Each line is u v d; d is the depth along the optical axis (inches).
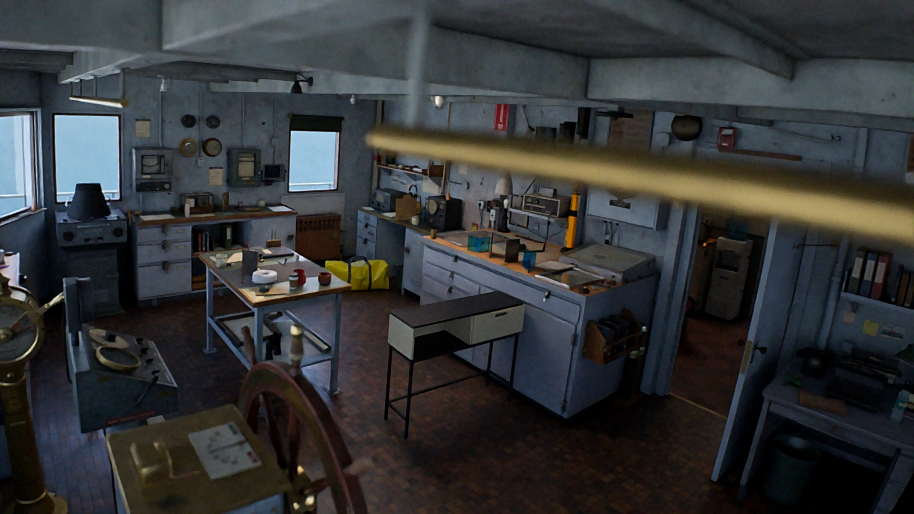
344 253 276.14
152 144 209.80
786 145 126.07
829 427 92.89
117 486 49.05
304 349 151.84
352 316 207.12
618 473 119.22
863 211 7.51
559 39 59.05
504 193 181.67
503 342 156.23
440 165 233.58
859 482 108.39
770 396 102.13
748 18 37.97
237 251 170.75
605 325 137.77
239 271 150.59
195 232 217.57
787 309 123.73
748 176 9.10
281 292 135.44
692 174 9.94
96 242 181.25
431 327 142.55
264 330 161.82
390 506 106.42
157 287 201.95
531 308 147.04
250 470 47.96
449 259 174.64
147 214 208.51
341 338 186.68
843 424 89.73
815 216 8.18
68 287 74.16
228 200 226.48
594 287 137.15
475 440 131.46
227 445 51.16
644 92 67.29
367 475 115.91
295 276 137.85
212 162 225.95
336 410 141.48
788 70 51.46
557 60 69.33
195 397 142.19
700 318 224.56
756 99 55.98
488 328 139.11
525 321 149.00
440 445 128.69
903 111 43.84
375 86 117.88
